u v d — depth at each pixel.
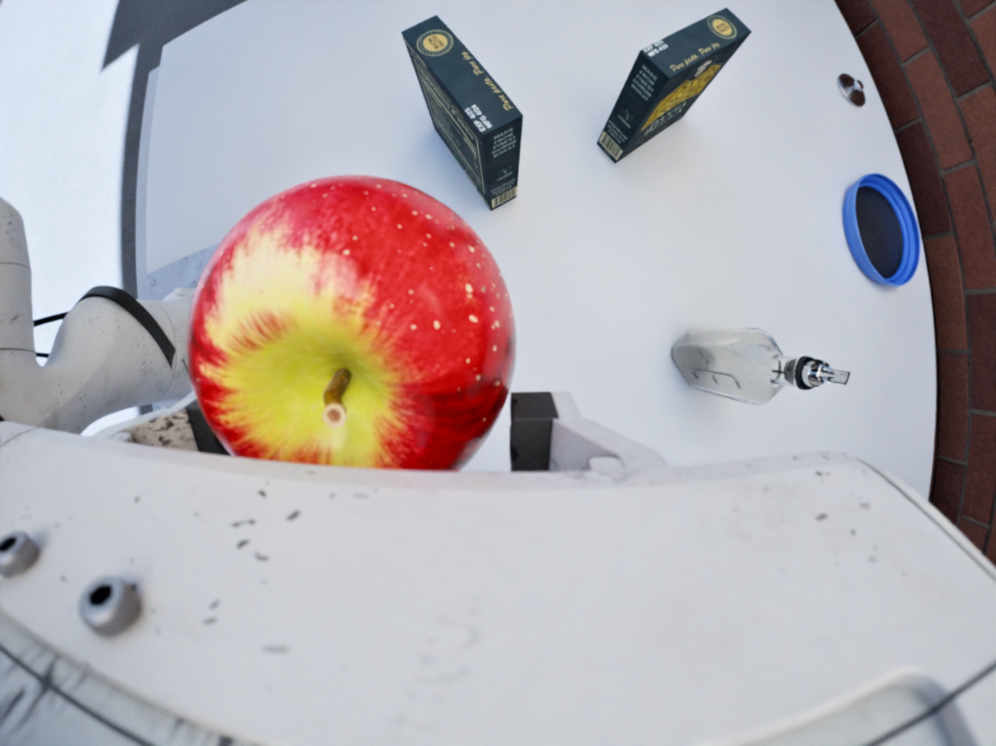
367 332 0.063
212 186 0.464
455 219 0.080
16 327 0.153
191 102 0.455
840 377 0.202
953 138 0.311
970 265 0.352
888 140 0.404
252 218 0.062
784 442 0.456
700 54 0.247
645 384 0.460
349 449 0.082
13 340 0.149
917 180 0.414
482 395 0.078
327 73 0.445
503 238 0.454
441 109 0.331
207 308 0.059
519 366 0.465
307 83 0.447
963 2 0.185
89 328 0.229
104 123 1.177
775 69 0.411
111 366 0.240
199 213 0.468
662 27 0.417
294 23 0.438
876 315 0.433
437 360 0.068
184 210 0.469
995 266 0.303
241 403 0.067
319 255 0.057
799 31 0.398
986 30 0.176
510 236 0.454
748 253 0.440
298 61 0.444
